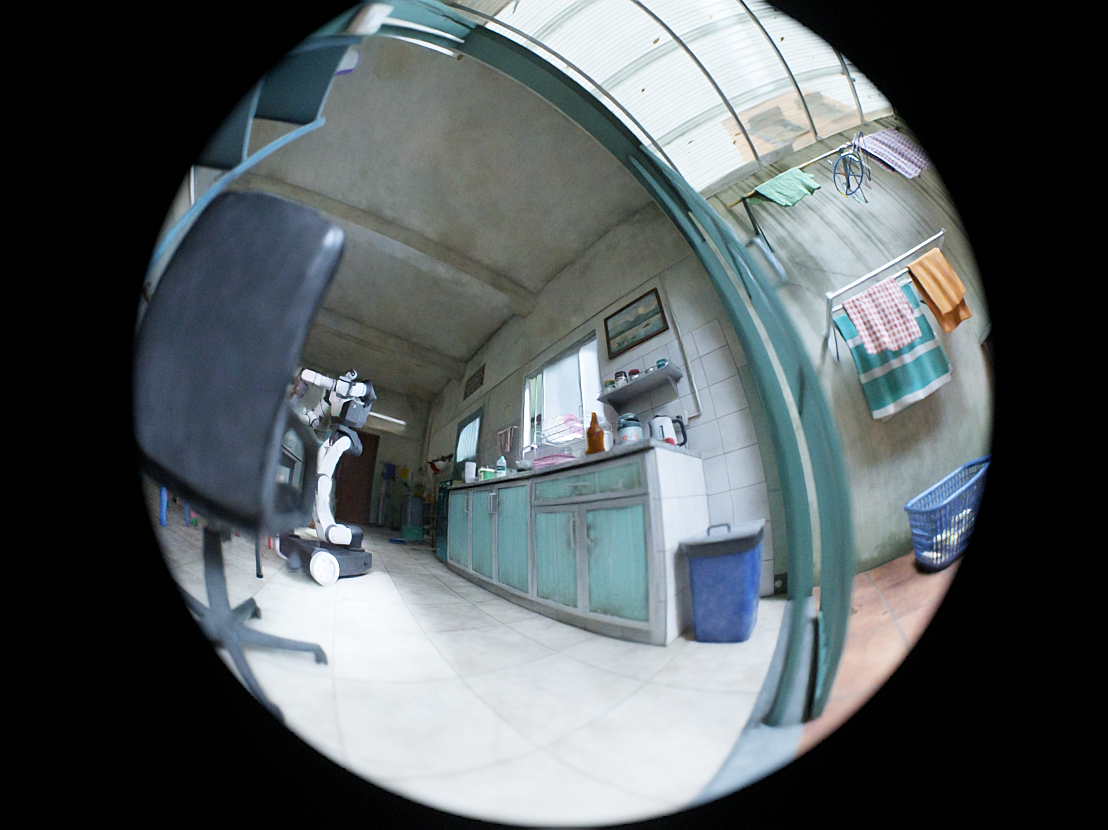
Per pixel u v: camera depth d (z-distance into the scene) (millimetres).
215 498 123
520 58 535
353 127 1078
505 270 3090
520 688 432
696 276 1659
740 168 3606
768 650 368
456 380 5108
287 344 283
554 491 1295
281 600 401
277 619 275
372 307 3342
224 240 144
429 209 2191
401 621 742
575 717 301
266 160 753
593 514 1080
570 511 1182
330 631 418
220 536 162
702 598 662
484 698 359
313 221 302
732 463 1178
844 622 132
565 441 1981
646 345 1862
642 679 447
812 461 625
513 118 1463
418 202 2085
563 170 1980
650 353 1805
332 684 176
